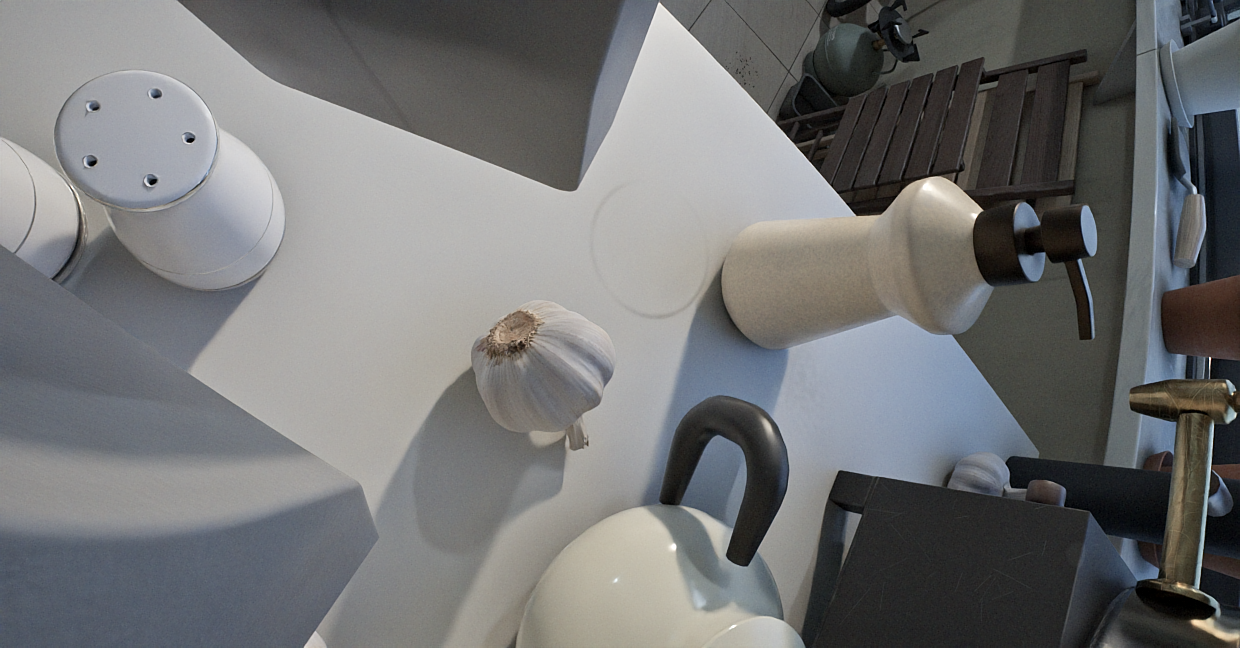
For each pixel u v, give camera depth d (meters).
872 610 0.267
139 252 0.136
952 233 0.191
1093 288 0.732
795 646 0.183
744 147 0.319
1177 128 0.624
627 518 0.218
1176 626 0.188
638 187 0.278
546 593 0.197
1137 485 0.372
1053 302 0.776
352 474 0.201
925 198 0.197
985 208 1.001
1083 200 0.825
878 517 0.299
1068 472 0.422
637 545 0.200
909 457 0.388
